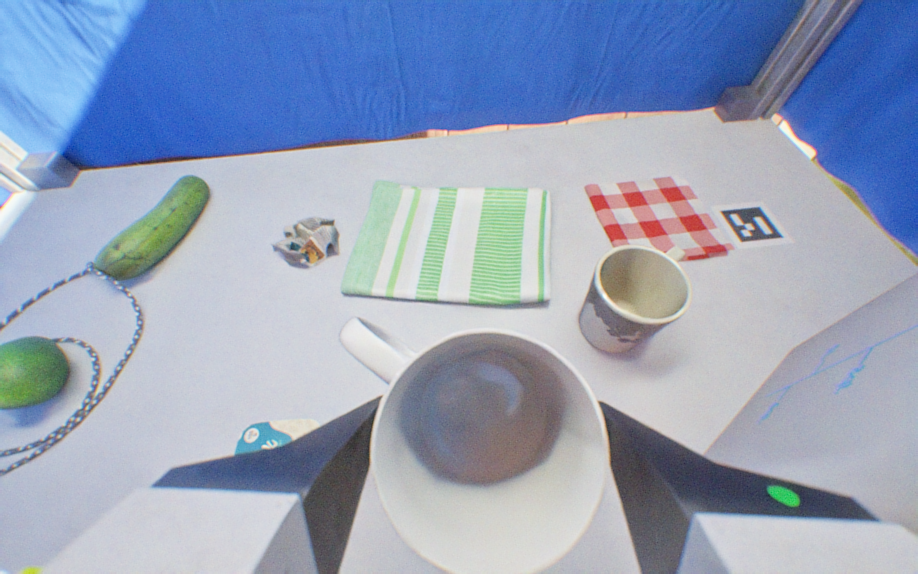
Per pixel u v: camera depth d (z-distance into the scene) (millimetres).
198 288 405
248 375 349
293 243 415
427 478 158
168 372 352
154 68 427
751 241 423
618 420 112
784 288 388
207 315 386
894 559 59
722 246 410
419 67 473
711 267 405
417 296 381
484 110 530
